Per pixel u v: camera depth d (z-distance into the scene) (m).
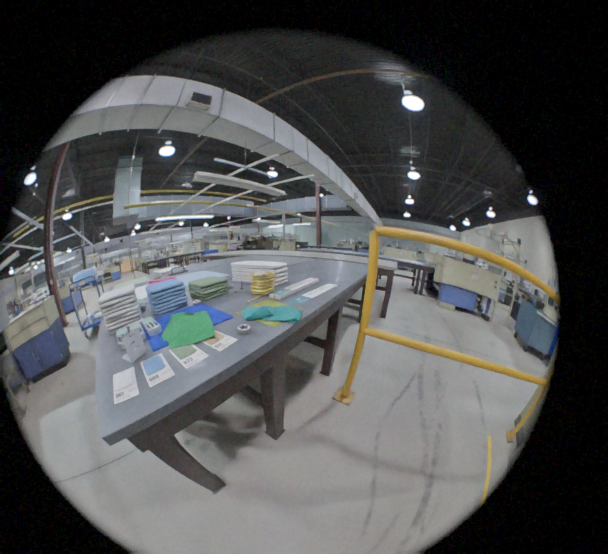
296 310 0.586
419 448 0.547
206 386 0.309
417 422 0.722
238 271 1.055
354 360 0.929
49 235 1.068
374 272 0.724
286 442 0.786
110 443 0.137
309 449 0.733
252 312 0.560
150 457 0.561
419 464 0.451
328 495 0.461
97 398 0.197
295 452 0.722
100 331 0.460
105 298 0.409
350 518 0.308
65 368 0.922
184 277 1.350
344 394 1.045
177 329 0.475
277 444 0.775
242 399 1.093
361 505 0.362
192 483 0.494
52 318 0.842
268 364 0.520
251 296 0.791
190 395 0.280
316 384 1.212
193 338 0.439
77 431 0.419
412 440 0.619
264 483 0.551
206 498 0.430
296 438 0.808
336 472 0.578
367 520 0.267
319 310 0.659
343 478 0.536
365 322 0.826
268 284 0.829
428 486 0.288
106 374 0.268
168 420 0.271
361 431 0.790
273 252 3.733
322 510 0.386
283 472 0.611
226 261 2.339
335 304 0.899
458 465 0.276
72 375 0.889
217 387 0.372
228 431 0.846
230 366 0.352
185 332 0.458
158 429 0.251
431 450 0.493
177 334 0.447
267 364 0.516
